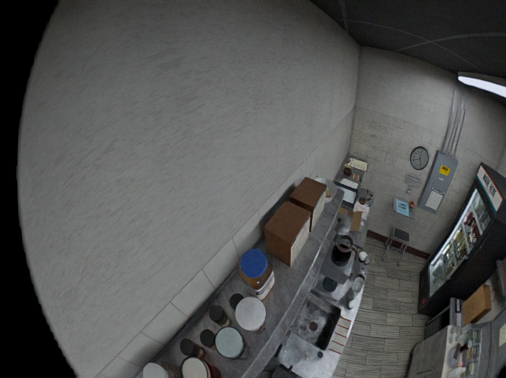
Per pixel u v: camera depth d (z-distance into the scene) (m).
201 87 0.328
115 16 0.103
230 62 0.374
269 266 0.561
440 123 1.491
